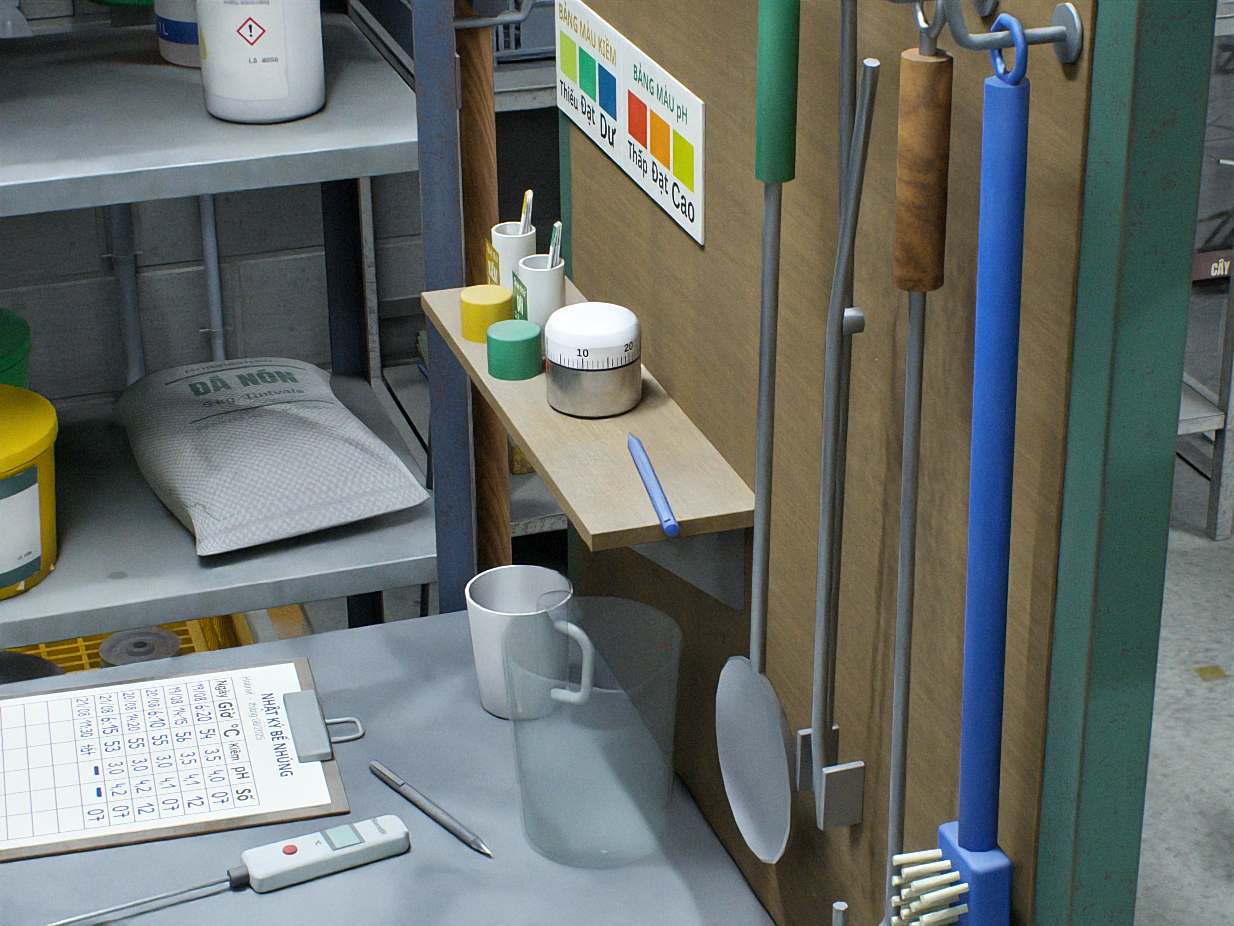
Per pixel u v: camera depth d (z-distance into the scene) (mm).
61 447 2197
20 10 3769
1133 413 1096
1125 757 1173
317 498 2018
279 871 1655
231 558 2003
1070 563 1147
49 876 1678
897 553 1337
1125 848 1195
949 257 1221
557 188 4151
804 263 1408
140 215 3952
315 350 4134
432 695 1886
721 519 1519
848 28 1226
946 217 1218
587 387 1634
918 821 1362
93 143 1860
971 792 1213
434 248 1897
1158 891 3142
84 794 1758
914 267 1177
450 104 1856
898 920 1260
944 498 1268
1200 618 3774
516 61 3388
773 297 1373
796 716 1527
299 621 3787
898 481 1322
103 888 1665
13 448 1901
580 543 1951
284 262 4056
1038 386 1148
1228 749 3441
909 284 1181
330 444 2044
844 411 1314
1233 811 3303
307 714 1838
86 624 1936
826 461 1316
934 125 1148
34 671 2286
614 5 1676
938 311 1243
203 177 1823
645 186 1657
